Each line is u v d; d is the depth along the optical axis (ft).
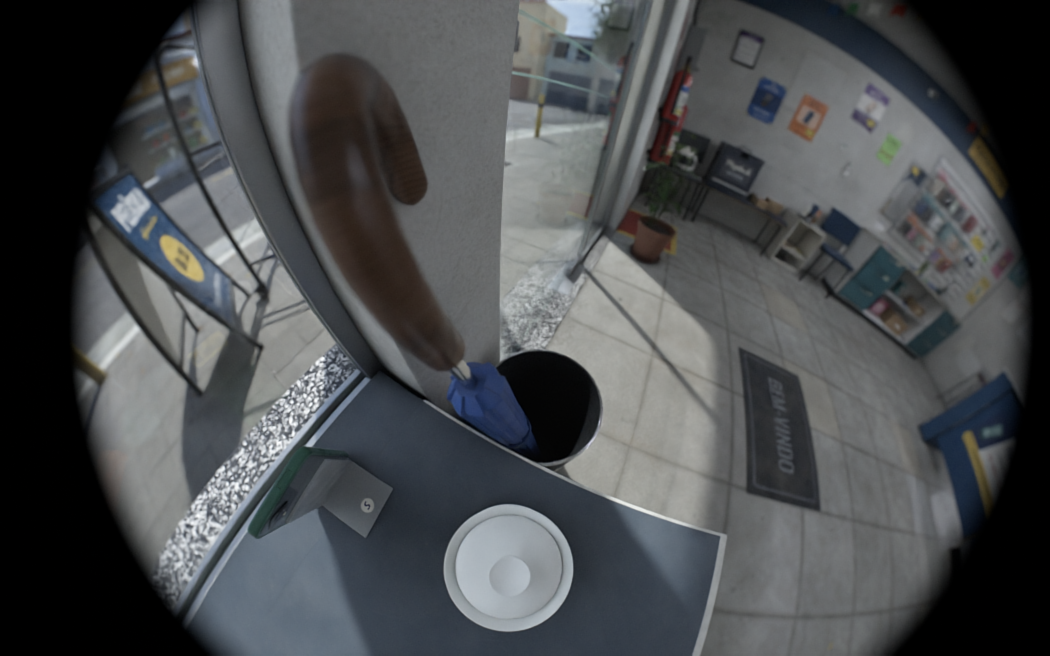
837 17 2.228
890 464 2.542
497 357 1.635
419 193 0.427
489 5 0.349
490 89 0.529
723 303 4.897
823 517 2.052
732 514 2.181
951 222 3.088
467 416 0.543
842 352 4.680
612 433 2.763
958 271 3.518
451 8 0.294
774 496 2.301
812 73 3.813
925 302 4.932
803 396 3.482
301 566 0.427
